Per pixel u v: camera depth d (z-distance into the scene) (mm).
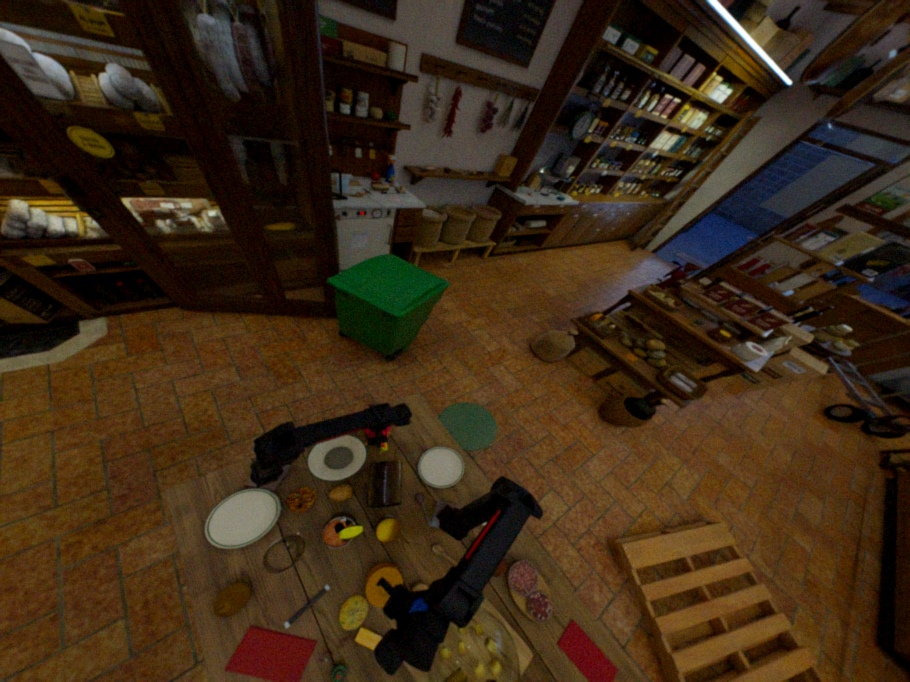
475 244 3106
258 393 1672
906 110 2732
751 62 2668
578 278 3687
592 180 3639
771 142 3562
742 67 2717
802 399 3022
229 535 705
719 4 2076
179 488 760
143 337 1734
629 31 2120
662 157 3737
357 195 1936
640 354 2149
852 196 3287
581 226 3827
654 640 1302
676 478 1968
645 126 3101
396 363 2062
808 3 2671
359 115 1695
